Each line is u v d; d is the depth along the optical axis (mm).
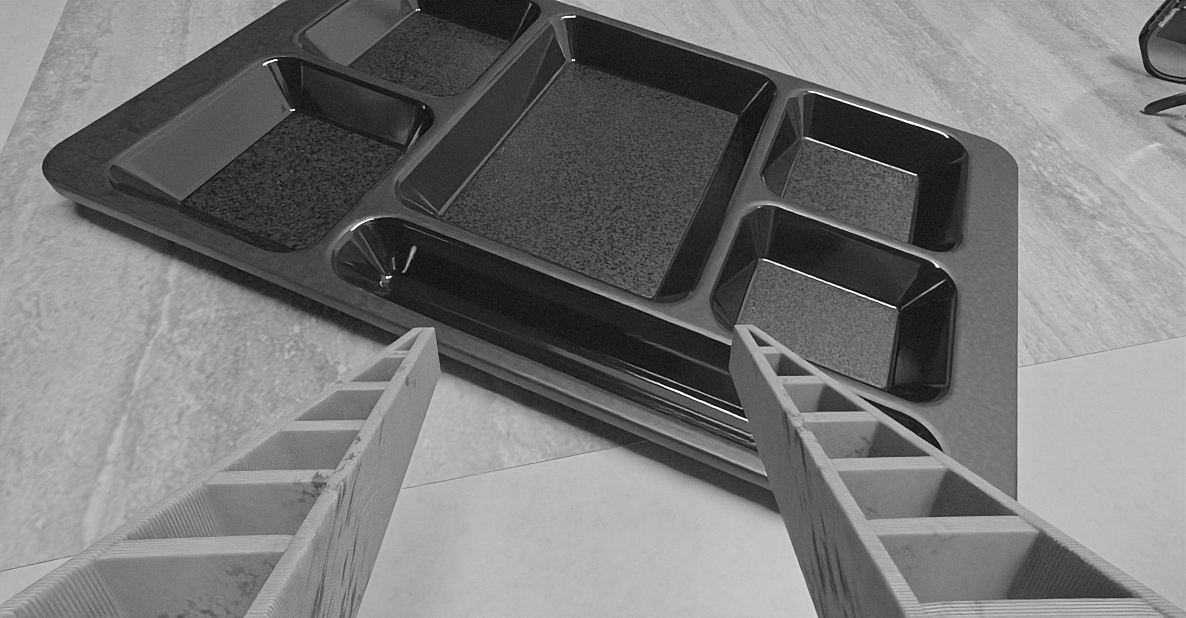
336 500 74
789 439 92
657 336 221
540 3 331
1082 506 220
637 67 329
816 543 81
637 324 221
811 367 108
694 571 193
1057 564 69
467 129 275
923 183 306
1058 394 247
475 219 262
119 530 68
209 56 275
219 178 260
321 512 71
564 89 321
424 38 334
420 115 275
